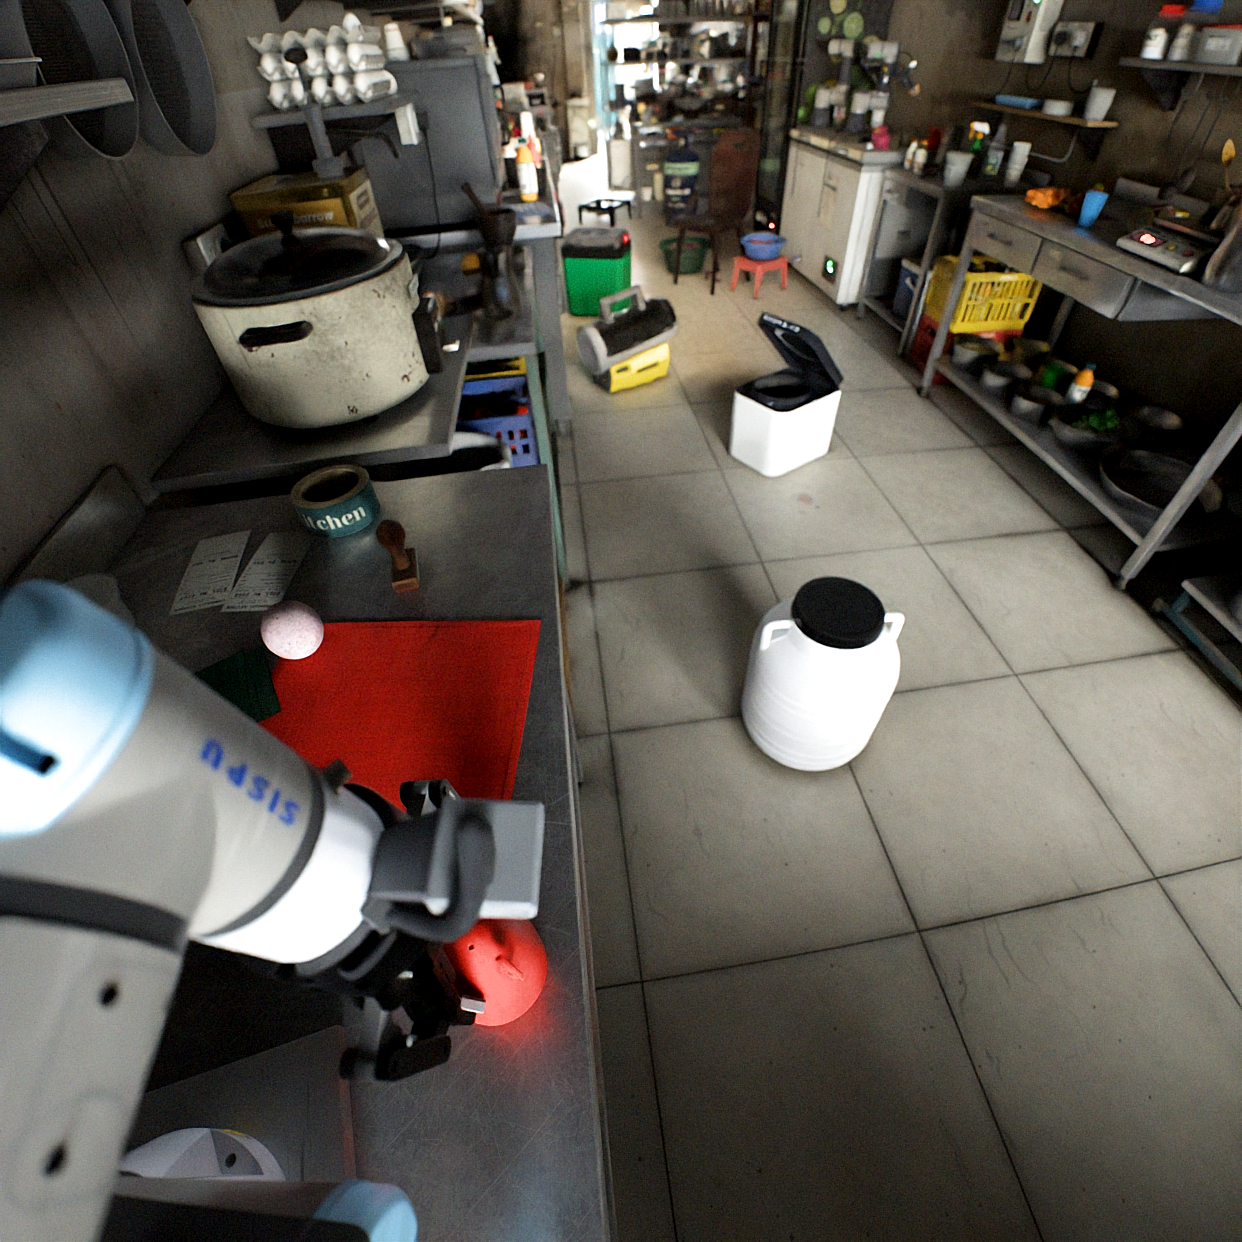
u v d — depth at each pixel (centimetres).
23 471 62.3
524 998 35.9
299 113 121.2
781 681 124.7
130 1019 11.0
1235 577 161.6
